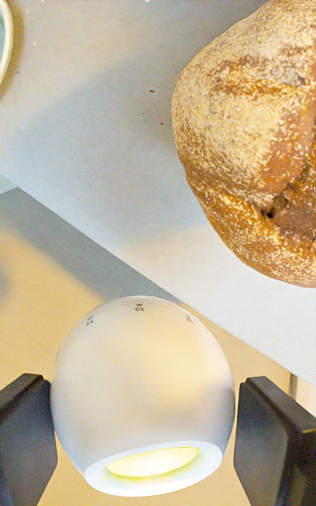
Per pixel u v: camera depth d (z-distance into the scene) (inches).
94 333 3.30
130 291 18.48
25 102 7.41
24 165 8.21
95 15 5.92
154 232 7.72
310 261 3.27
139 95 6.48
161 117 6.54
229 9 5.09
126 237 8.03
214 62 2.61
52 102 7.18
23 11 6.29
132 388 2.54
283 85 2.31
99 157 7.39
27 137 7.82
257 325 7.81
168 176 7.04
